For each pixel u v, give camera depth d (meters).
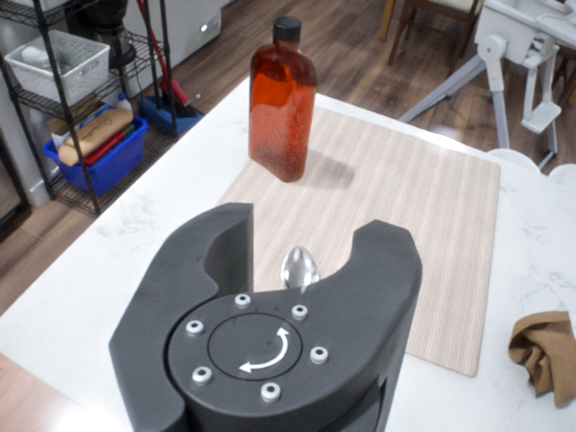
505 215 0.623
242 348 0.108
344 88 2.512
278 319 0.118
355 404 0.110
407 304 0.127
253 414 0.092
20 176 1.616
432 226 0.590
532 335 0.458
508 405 0.436
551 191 0.669
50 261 1.573
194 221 0.169
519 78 2.828
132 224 0.553
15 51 1.337
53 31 1.440
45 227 1.674
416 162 0.676
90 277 0.496
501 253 0.575
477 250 0.569
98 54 1.348
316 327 0.116
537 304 0.524
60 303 0.470
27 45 1.370
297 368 0.103
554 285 0.546
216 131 0.690
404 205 0.612
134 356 0.104
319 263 0.534
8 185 1.520
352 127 0.721
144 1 1.708
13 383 0.404
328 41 2.885
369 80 2.598
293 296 0.127
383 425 0.157
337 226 0.575
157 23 2.184
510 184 0.670
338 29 3.023
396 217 0.595
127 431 0.390
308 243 0.553
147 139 2.070
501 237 0.594
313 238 0.559
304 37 2.893
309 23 3.045
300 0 3.309
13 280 1.504
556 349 0.436
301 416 0.096
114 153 1.615
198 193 0.598
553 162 2.246
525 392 0.447
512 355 0.473
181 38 2.425
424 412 0.427
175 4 2.252
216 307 0.121
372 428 0.104
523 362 0.471
